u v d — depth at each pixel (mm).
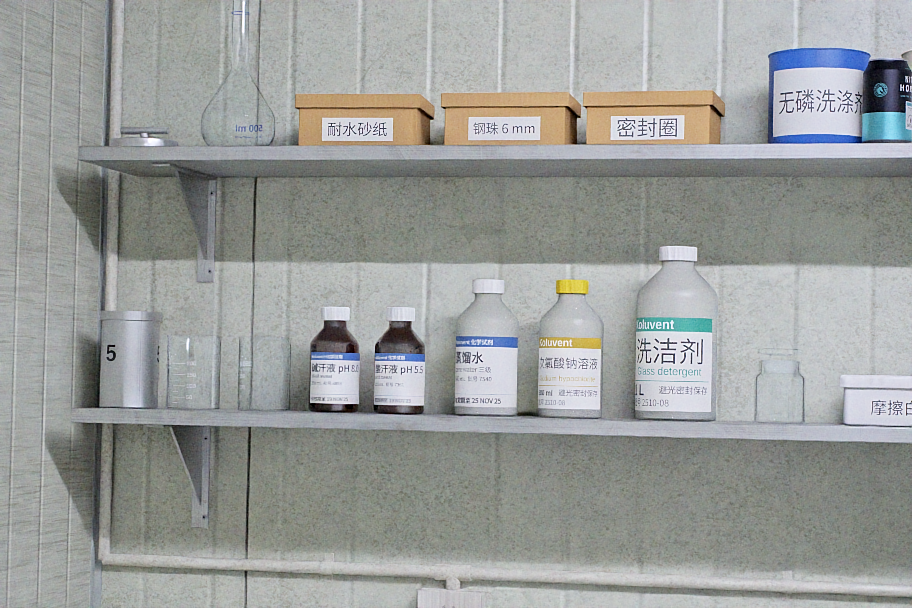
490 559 2810
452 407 2828
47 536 2766
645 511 2769
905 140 2542
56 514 2794
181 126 2923
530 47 2825
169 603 2899
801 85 2582
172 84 2928
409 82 2858
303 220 2881
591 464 2786
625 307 2785
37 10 2714
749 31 2765
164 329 2916
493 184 2828
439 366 2834
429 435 2833
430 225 2845
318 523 2860
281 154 2661
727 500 2748
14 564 2665
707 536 2751
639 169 2689
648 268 2781
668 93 2613
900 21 2726
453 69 2846
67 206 2817
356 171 2787
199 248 2904
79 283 2861
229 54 2912
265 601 2871
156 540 2907
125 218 2934
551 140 2647
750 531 2740
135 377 2773
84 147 2716
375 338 2854
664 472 2766
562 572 2775
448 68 2847
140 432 2918
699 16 2780
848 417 2556
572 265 2803
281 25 2898
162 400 2913
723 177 2766
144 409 2709
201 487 2890
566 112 2656
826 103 2573
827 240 2734
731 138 2765
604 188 2797
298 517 2866
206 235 2898
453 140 2671
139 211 2930
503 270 2821
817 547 2722
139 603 2909
